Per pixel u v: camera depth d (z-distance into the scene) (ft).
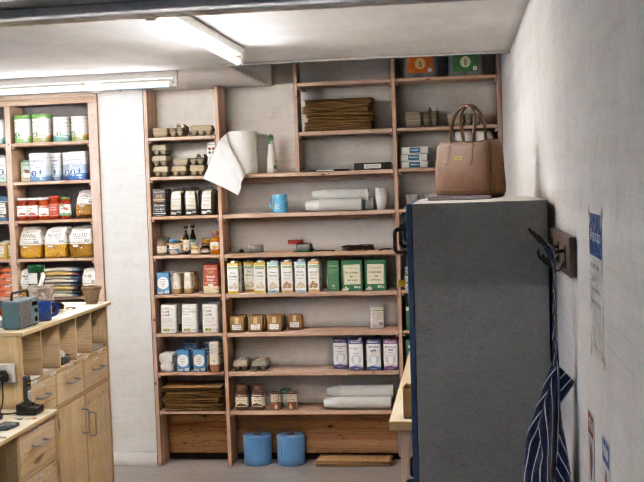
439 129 22.342
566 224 9.335
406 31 15.604
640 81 5.356
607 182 6.668
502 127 22.254
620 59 5.990
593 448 7.664
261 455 23.274
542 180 11.911
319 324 23.677
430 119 22.404
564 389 8.874
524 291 10.511
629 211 5.827
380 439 23.508
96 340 20.076
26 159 24.319
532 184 13.566
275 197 23.039
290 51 17.519
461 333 10.615
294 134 23.515
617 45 6.085
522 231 10.481
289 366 23.691
